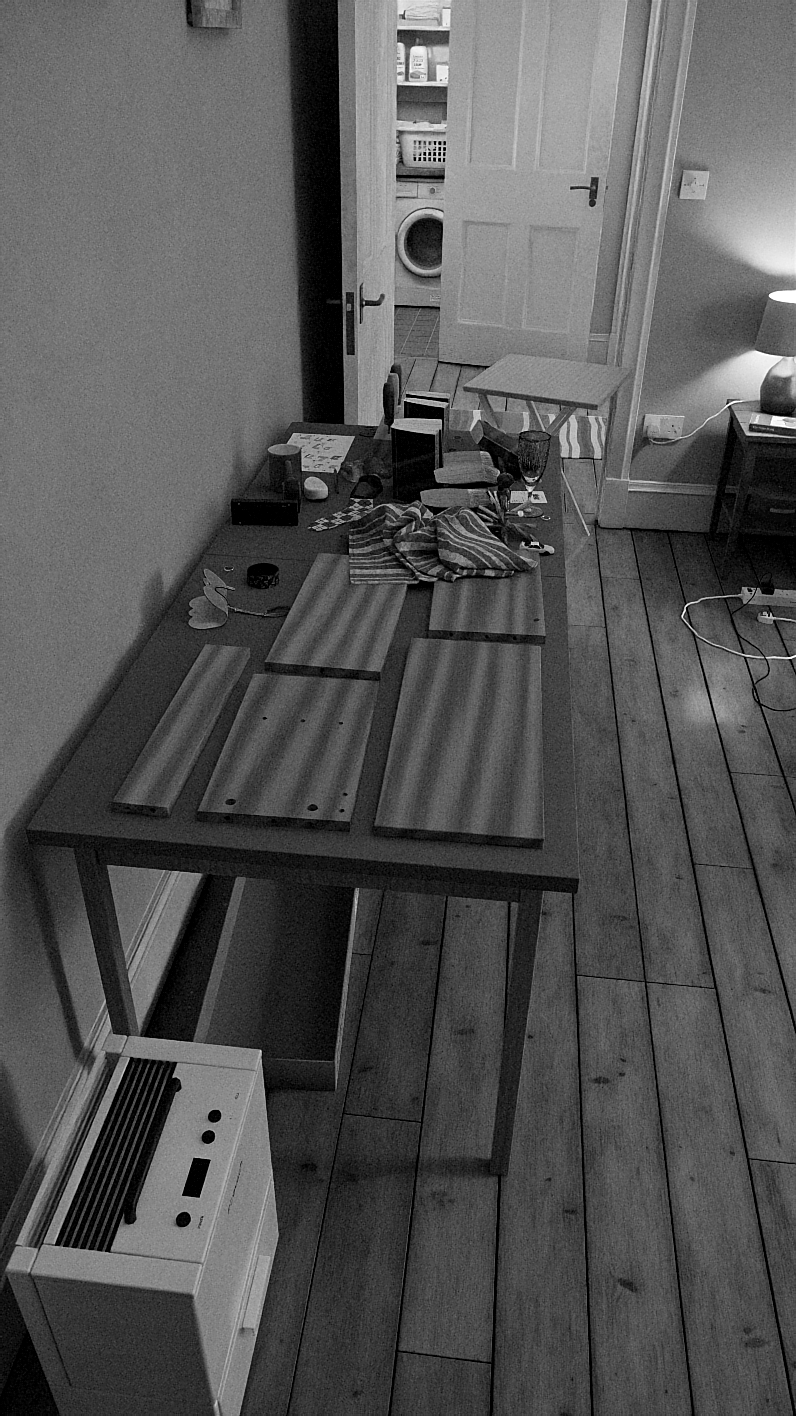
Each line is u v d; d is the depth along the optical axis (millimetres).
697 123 3340
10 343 1299
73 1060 1691
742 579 3740
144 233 1726
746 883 2383
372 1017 2038
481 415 5311
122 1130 1302
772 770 2757
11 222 1278
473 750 1517
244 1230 1372
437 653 1755
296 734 1544
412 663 1725
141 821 1395
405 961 2164
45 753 1494
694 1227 1688
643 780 2709
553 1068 1944
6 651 1351
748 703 3036
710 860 2448
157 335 1826
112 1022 1649
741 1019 2050
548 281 5751
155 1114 1310
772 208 3449
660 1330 1552
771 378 3565
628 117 5420
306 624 1833
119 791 1420
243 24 2206
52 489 1451
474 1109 1867
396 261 7263
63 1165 1272
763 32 3187
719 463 3945
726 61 3239
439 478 2261
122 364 1674
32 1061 1530
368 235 3114
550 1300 1586
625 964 2167
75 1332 1204
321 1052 1961
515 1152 1796
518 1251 1649
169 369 1902
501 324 5952
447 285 5925
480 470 2231
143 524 1828
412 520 2062
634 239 3591
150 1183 1230
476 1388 1481
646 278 3594
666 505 4039
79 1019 1704
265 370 2632
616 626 3422
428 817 1384
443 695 1643
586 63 5150
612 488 4018
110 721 1596
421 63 6955
